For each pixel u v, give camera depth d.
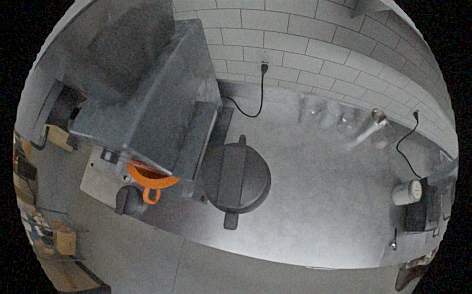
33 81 0.160
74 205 1.640
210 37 0.530
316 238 0.576
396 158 0.639
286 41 0.480
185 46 0.345
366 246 0.533
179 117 0.410
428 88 0.332
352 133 0.704
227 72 0.694
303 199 0.632
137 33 0.230
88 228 1.529
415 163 0.613
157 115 0.319
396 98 0.499
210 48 0.581
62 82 0.292
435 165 0.565
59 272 0.777
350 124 0.720
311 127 0.731
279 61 0.571
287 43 0.486
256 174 0.332
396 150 0.652
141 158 0.303
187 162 0.450
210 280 1.308
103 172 0.719
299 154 0.694
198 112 0.500
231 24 0.464
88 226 1.538
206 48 0.454
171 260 1.389
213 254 1.390
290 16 0.388
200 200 0.646
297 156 0.692
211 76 0.552
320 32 0.406
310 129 0.728
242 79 0.716
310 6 0.335
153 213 0.660
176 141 0.421
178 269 1.357
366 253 0.523
